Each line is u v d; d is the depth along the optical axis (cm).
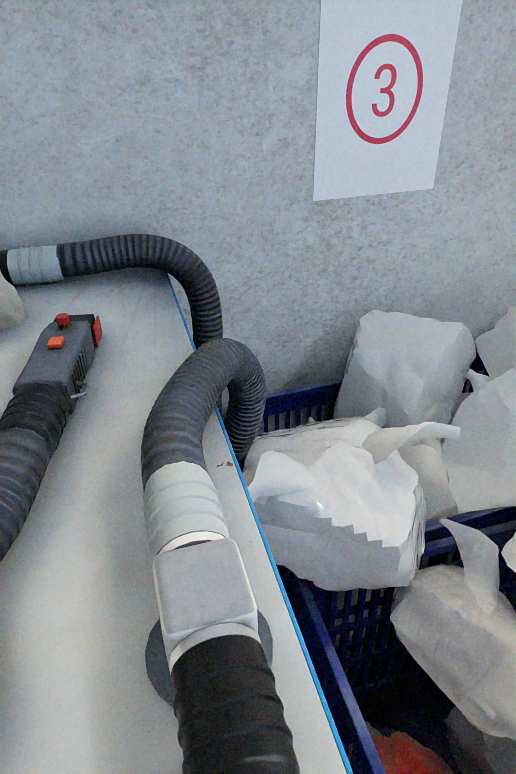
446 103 86.0
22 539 36.4
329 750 25.9
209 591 26.1
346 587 65.8
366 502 62.2
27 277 66.8
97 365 53.5
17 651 30.1
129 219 82.7
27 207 78.0
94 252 66.8
